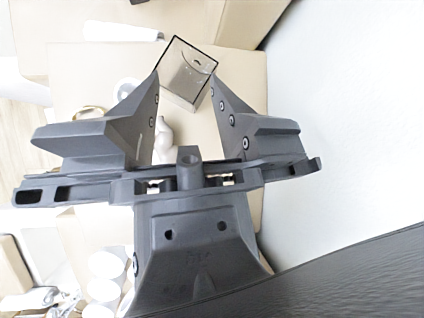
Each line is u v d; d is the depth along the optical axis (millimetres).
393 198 88
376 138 99
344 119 125
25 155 930
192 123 259
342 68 121
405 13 73
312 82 162
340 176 133
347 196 125
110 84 218
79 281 433
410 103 77
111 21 312
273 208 280
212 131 268
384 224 93
